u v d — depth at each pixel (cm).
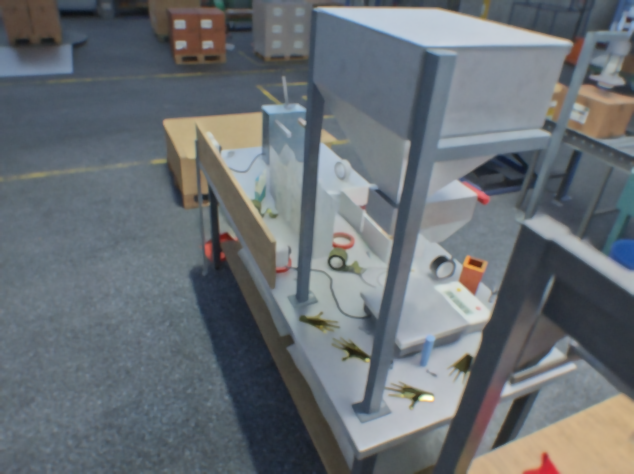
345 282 169.0
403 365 137.3
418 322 140.9
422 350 142.8
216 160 210.3
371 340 145.2
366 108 95.7
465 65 81.6
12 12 734.9
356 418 121.1
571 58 933.6
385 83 87.9
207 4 1222.9
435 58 74.4
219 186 213.7
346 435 119.8
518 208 382.2
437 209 119.3
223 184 205.1
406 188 88.1
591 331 54.5
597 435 106.5
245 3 1180.2
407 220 89.7
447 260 169.7
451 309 146.8
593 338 54.4
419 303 148.4
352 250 186.6
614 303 47.4
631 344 50.1
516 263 58.1
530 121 95.1
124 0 1143.9
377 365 111.3
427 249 190.4
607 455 102.3
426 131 80.2
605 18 1208.8
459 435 75.1
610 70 352.4
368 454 116.0
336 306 157.7
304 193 136.1
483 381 67.5
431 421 121.6
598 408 113.0
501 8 1067.8
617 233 302.1
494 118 90.7
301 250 146.4
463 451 75.4
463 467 79.0
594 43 295.1
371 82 92.3
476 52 81.1
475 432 73.3
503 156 467.7
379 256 183.2
